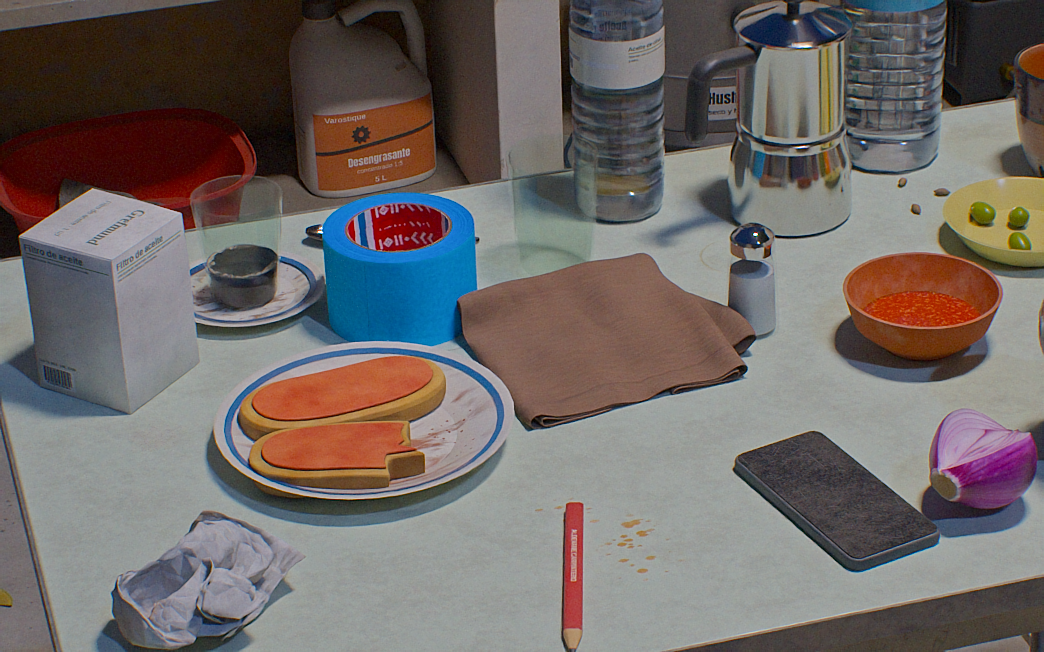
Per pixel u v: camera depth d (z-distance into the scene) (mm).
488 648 1688
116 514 1833
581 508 1808
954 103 4060
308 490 1816
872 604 1714
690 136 2080
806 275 2090
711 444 1884
